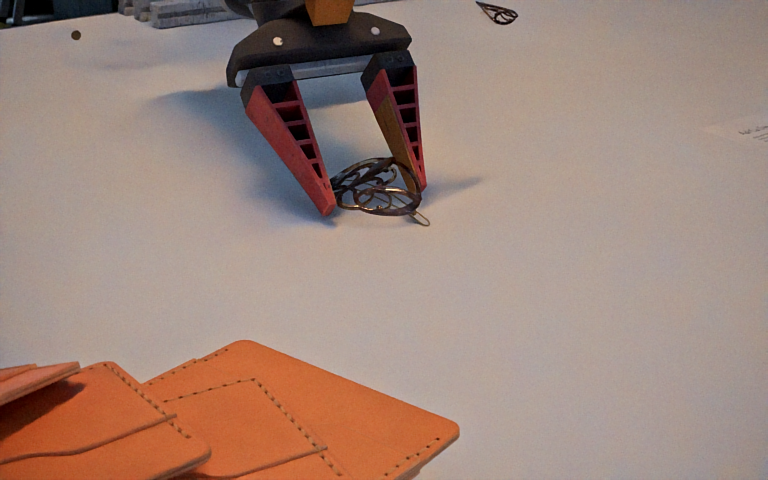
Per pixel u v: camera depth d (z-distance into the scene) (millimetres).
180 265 450
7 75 843
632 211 526
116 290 423
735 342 384
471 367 365
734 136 673
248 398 275
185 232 489
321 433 269
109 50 943
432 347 380
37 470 218
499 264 456
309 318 402
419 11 1171
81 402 252
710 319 403
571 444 317
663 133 675
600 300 421
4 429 238
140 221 503
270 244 476
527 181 570
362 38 535
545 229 499
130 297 417
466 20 1113
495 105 739
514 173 584
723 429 324
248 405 271
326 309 410
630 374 360
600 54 940
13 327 387
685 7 1280
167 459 220
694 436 320
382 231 493
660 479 298
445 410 337
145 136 652
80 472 216
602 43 997
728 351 377
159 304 411
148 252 464
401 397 345
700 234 495
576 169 593
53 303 410
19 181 563
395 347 379
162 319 398
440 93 772
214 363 314
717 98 782
